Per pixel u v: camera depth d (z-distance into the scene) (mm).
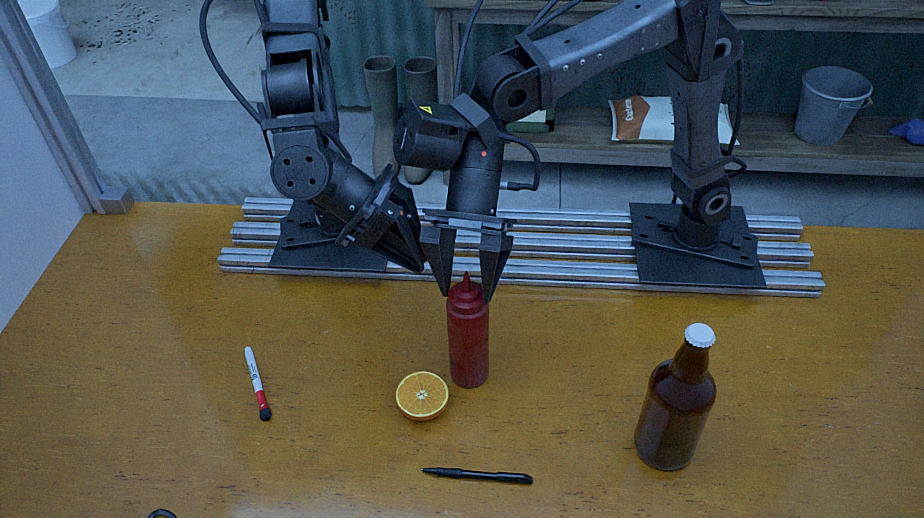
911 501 855
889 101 2661
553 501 868
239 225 1206
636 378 994
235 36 3493
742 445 915
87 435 954
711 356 1018
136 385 1010
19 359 1050
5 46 1052
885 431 924
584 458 908
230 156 2777
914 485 870
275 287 1140
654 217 1166
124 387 1008
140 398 994
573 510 859
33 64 1078
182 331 1080
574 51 776
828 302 1085
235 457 924
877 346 1022
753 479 881
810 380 984
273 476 903
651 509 857
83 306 1123
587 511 858
